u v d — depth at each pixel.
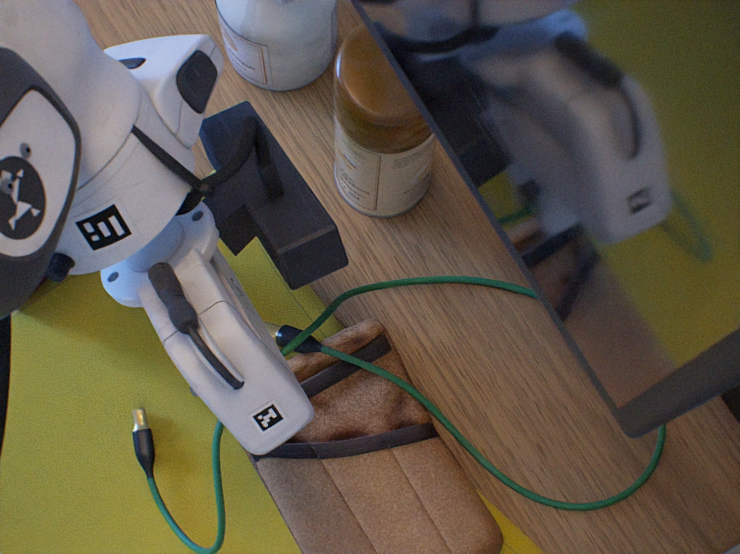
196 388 0.760
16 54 0.686
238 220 0.819
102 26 1.029
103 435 0.984
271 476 0.965
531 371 0.991
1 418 0.758
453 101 0.552
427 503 0.961
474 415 0.986
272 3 0.905
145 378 0.990
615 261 0.474
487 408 0.987
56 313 0.996
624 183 0.424
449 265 1.002
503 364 0.992
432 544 0.956
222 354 0.750
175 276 0.769
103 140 0.737
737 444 0.984
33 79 0.680
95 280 0.999
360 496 0.961
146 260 0.818
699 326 0.432
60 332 0.994
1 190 0.656
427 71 0.564
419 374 0.991
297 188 0.806
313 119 1.018
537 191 0.513
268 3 0.905
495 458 0.982
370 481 0.963
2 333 0.775
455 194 1.010
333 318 0.995
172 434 0.984
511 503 0.977
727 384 0.445
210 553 0.932
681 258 0.414
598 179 0.444
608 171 0.431
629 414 0.570
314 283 1.000
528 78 0.453
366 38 0.818
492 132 0.525
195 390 0.762
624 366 0.534
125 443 0.983
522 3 0.420
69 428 0.984
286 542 0.973
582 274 0.518
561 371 0.991
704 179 0.367
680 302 0.436
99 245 0.761
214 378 0.760
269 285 0.999
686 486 0.979
